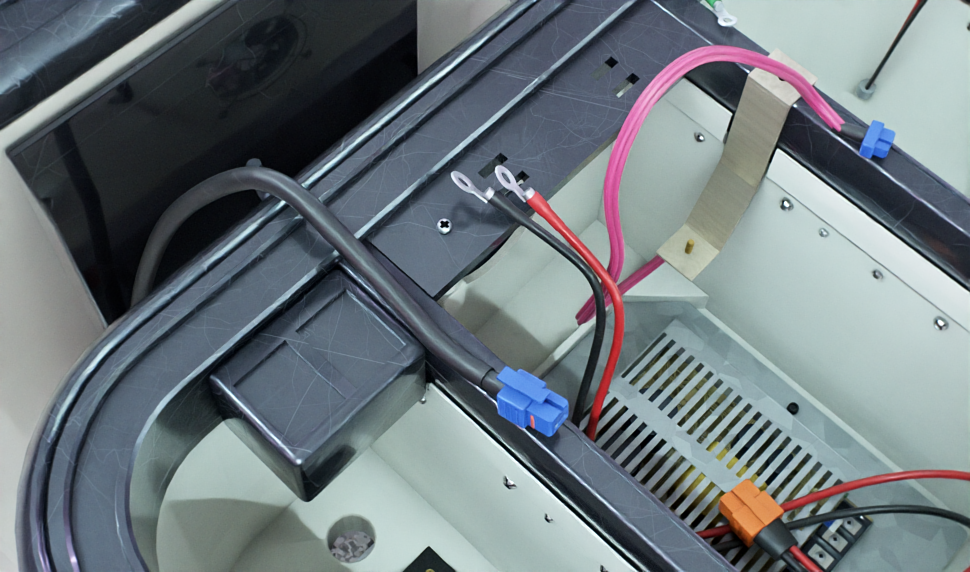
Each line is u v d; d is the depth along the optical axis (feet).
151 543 1.846
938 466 2.487
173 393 1.791
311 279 1.890
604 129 2.050
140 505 1.789
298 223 1.918
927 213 2.019
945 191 2.025
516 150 2.025
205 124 2.346
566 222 2.690
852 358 2.459
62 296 2.526
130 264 2.470
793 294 2.463
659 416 2.443
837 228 2.199
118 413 1.778
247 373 1.837
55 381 2.715
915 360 2.315
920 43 2.591
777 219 2.341
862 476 2.543
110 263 2.417
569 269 2.779
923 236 2.062
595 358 2.075
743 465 2.406
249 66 2.351
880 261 2.172
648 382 2.595
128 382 1.800
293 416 1.816
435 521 2.509
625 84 2.115
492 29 2.079
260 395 1.829
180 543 2.106
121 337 1.807
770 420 2.448
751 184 2.300
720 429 2.436
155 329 1.819
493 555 2.419
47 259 2.409
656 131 2.440
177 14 2.218
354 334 1.878
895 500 2.522
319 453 1.801
